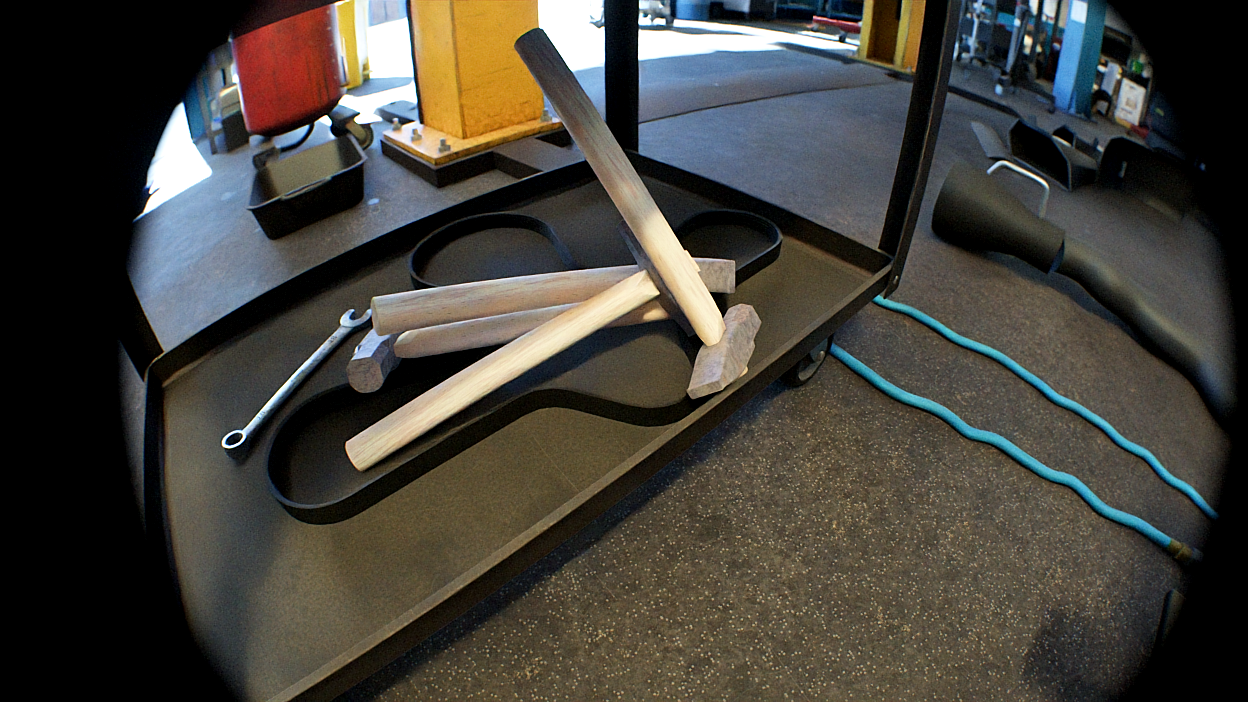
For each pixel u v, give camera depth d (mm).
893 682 361
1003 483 519
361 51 2521
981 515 488
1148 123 3777
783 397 620
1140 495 487
